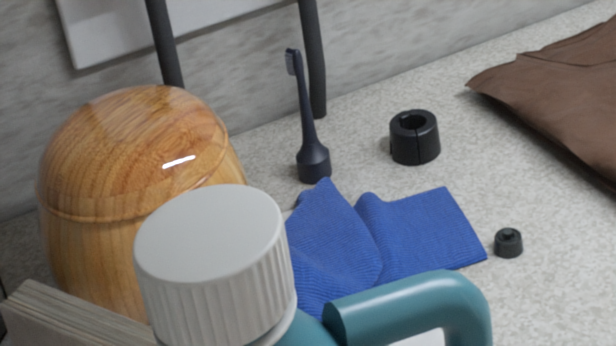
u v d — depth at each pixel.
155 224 0.282
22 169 0.784
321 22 0.833
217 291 0.258
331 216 0.689
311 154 0.752
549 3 0.916
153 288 0.264
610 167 0.675
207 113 0.652
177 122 0.631
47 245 0.638
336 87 0.865
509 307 0.614
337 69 0.858
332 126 0.825
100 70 0.775
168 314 0.266
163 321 0.270
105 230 0.608
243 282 0.260
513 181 0.720
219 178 0.637
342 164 0.776
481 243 0.664
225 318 0.263
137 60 0.784
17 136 0.771
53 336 0.496
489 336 0.338
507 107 0.776
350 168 0.770
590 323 0.592
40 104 0.768
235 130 0.844
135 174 0.603
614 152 0.685
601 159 0.683
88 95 0.780
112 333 0.483
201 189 0.292
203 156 0.625
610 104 0.739
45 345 0.506
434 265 0.653
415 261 0.659
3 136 0.767
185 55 0.798
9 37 0.738
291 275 0.284
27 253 0.750
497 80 0.804
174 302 0.261
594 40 0.839
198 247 0.269
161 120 0.632
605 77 0.778
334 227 0.679
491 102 0.795
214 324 0.263
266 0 0.792
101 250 0.611
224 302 0.261
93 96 0.782
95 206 0.603
